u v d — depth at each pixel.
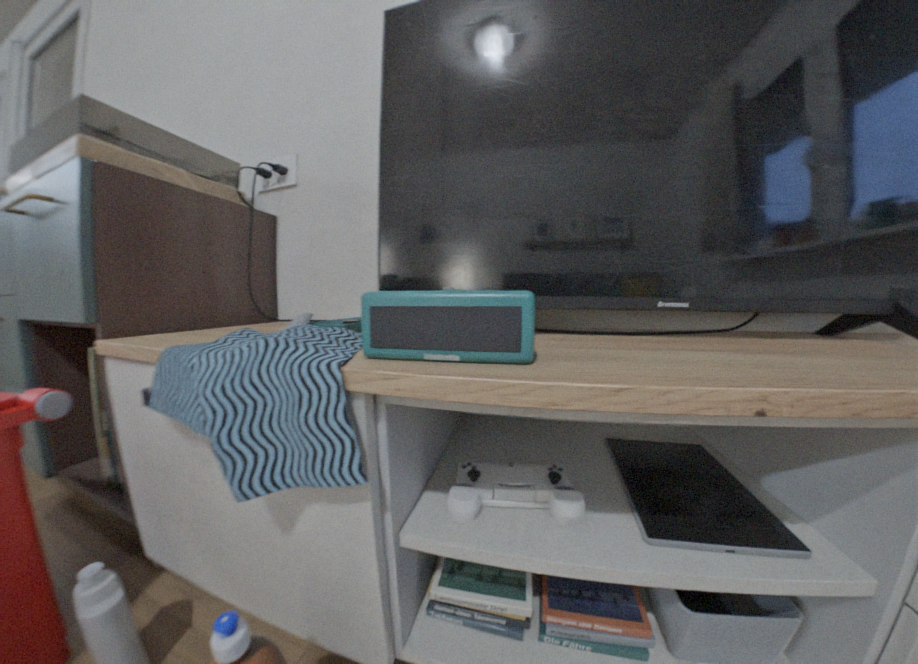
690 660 0.262
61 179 0.365
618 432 0.528
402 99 0.464
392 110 0.470
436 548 0.285
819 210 0.329
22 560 0.262
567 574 0.253
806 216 0.334
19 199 0.351
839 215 0.322
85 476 0.505
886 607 0.171
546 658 0.288
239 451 0.249
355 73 0.663
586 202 0.410
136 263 0.437
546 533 0.293
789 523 0.264
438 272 0.474
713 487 0.332
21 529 0.267
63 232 0.371
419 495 0.362
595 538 0.281
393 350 0.276
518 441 0.511
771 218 0.347
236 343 0.317
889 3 0.273
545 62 0.403
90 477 0.505
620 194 0.397
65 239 0.370
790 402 0.164
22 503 0.274
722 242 0.367
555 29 0.394
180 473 0.341
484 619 0.325
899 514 0.177
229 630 0.196
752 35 0.327
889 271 0.309
